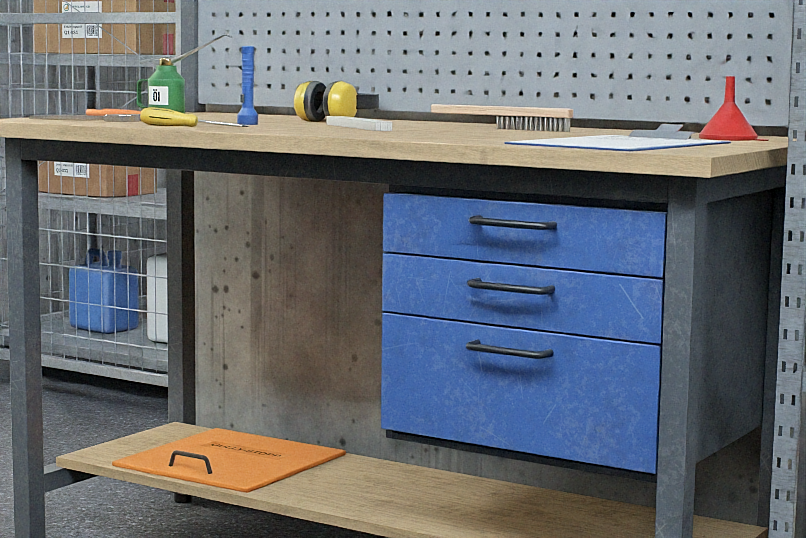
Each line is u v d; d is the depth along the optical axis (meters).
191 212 3.410
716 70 2.763
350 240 3.290
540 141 2.404
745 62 2.732
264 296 3.431
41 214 5.240
